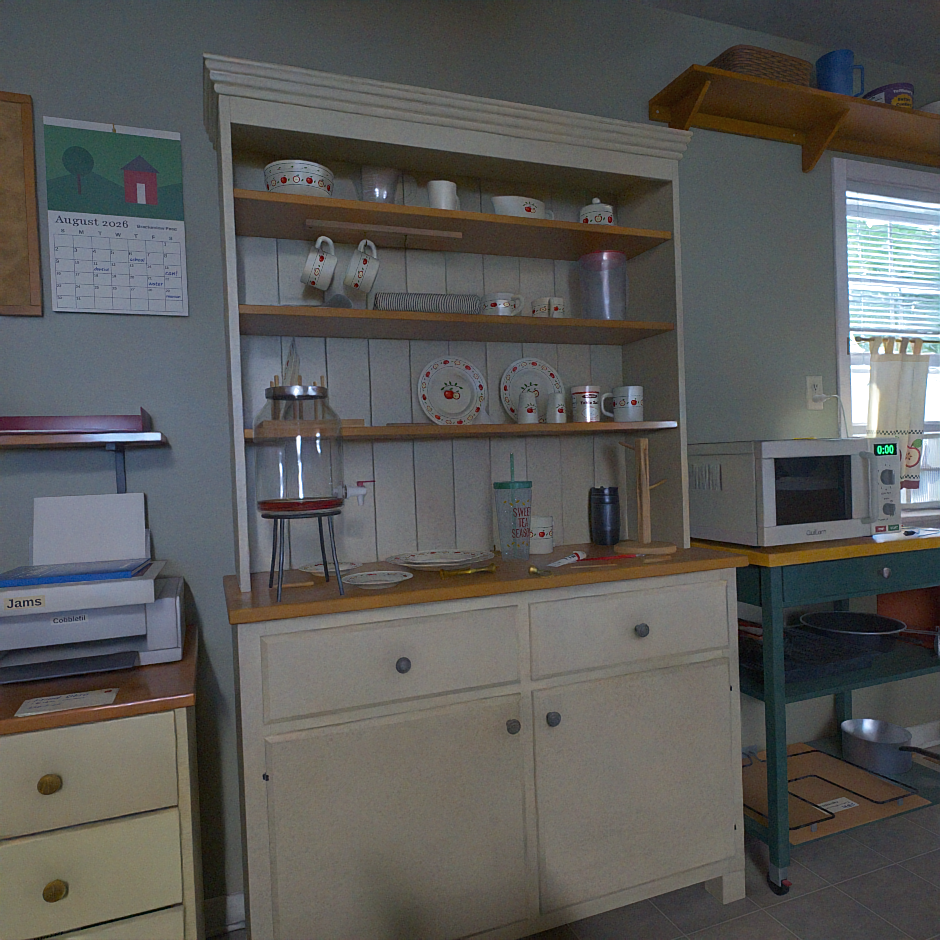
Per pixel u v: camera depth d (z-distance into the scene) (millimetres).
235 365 1418
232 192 1414
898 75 2472
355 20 1774
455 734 1412
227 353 1557
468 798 1423
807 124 2244
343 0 1763
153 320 1609
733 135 2209
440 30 1856
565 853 1504
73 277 1537
